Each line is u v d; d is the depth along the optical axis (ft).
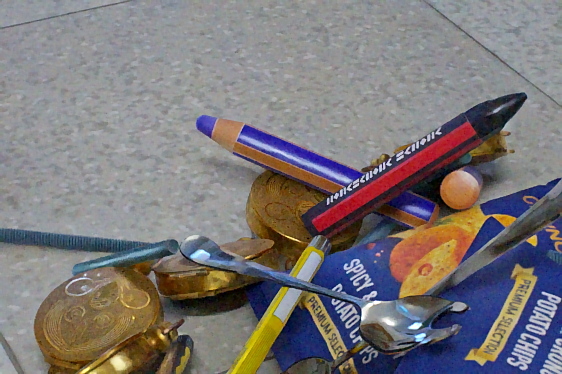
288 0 2.667
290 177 2.045
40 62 2.467
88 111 2.339
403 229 2.085
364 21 2.603
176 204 2.129
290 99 2.378
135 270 1.899
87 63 2.467
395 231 2.081
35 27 2.569
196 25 2.583
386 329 1.520
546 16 2.628
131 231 2.072
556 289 1.572
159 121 2.317
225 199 2.141
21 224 2.083
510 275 1.587
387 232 2.054
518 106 1.896
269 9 2.637
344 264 1.791
